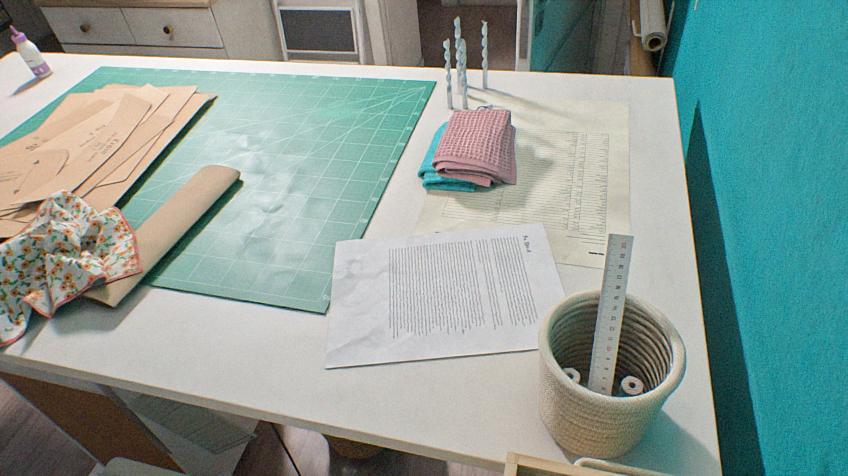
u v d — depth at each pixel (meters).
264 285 0.728
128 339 0.686
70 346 0.686
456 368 0.613
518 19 1.363
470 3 3.950
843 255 0.436
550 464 0.420
